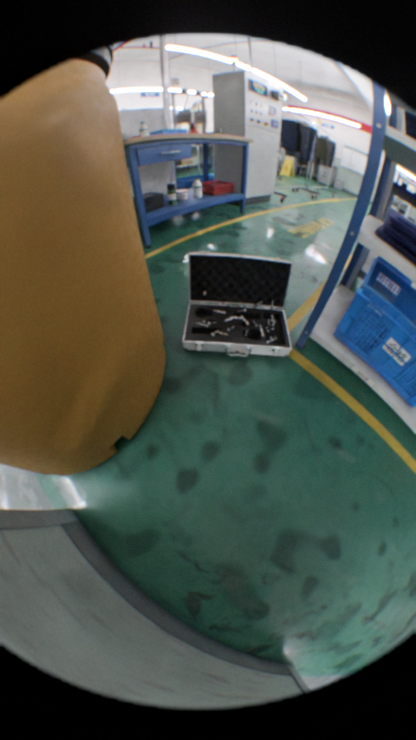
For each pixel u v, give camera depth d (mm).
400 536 391
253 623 322
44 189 137
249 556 479
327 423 687
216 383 785
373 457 598
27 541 261
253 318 909
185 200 1358
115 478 617
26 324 217
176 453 662
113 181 247
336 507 529
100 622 182
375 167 192
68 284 254
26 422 296
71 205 190
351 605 273
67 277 247
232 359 835
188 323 860
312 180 4231
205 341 812
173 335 904
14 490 552
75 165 153
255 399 748
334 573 392
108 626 182
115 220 298
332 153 1730
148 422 716
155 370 690
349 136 2185
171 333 909
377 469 571
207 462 645
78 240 234
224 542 510
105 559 448
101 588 310
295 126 1099
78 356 335
